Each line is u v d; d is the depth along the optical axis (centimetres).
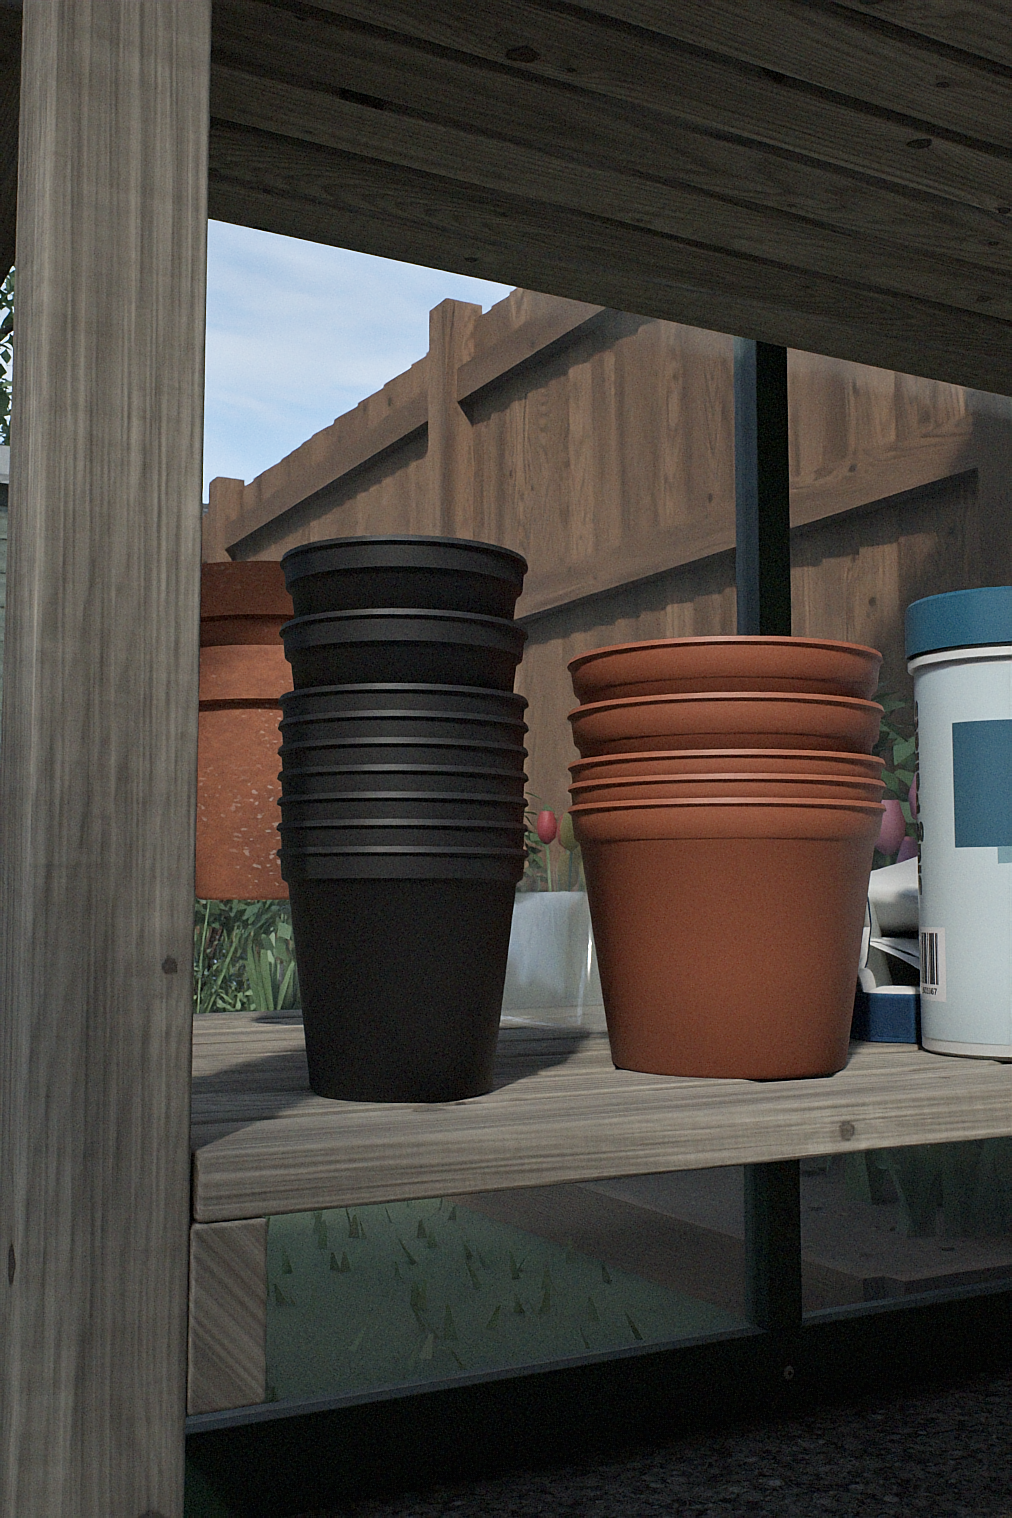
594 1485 98.2
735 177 91.0
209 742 76.1
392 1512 93.9
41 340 42.2
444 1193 46.0
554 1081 58.7
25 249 44.9
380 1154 45.0
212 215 96.1
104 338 42.9
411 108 84.2
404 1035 52.3
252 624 75.7
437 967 52.5
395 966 52.2
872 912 92.1
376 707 52.5
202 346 44.3
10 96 76.1
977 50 77.3
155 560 43.1
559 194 93.2
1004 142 86.7
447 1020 52.8
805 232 98.5
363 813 52.2
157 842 42.5
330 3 73.2
